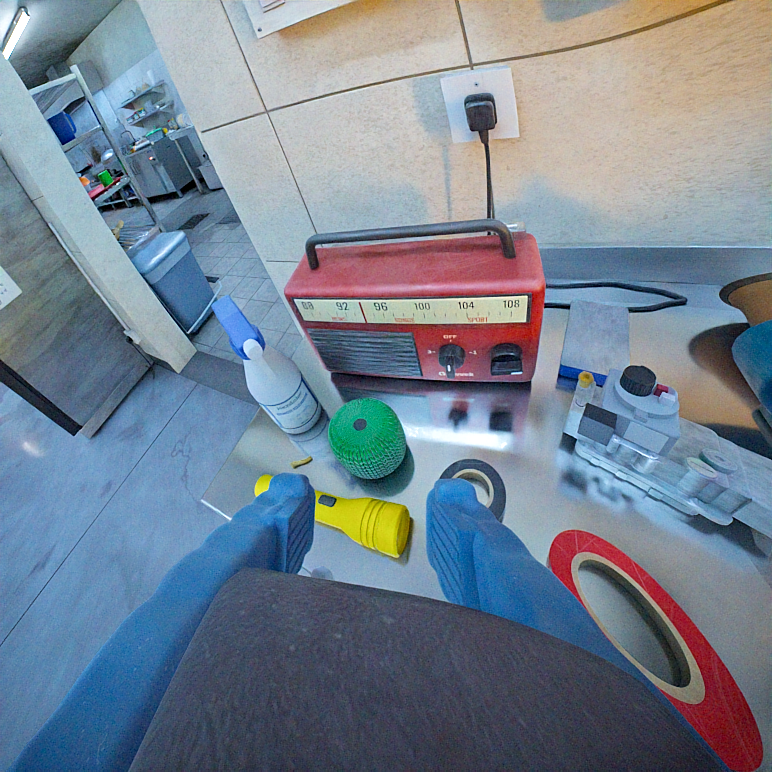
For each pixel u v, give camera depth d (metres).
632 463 0.233
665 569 0.209
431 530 0.111
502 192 0.429
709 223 0.323
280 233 0.684
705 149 0.291
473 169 0.431
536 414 0.309
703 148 0.291
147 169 4.596
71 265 1.531
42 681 0.882
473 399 0.356
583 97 0.313
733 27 0.247
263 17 0.389
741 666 0.188
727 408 0.260
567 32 0.287
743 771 0.165
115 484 1.285
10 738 0.841
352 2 0.336
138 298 1.630
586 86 0.306
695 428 0.217
